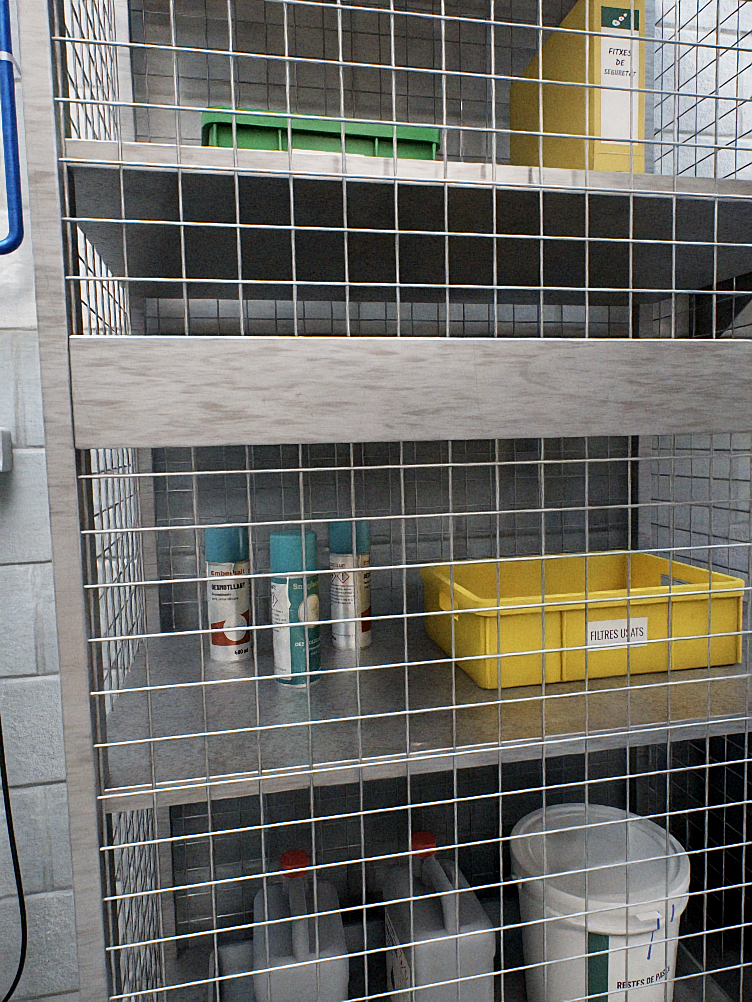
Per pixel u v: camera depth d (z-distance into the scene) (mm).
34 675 1227
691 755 1520
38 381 1189
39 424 1195
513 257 978
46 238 598
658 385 730
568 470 1407
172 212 752
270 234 841
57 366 607
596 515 1427
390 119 1279
